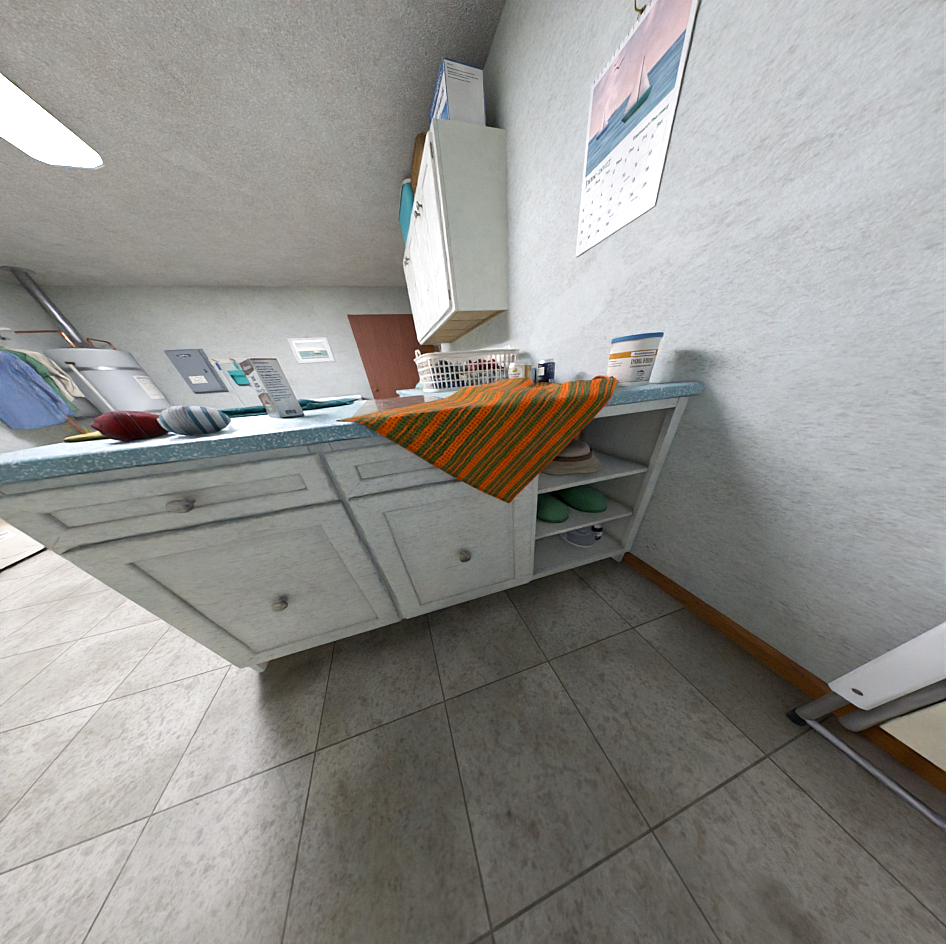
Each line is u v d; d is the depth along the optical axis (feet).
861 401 1.363
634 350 1.951
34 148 3.574
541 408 1.618
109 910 1.315
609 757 1.688
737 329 1.735
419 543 1.972
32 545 4.667
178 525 1.370
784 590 1.895
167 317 8.894
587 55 2.115
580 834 1.417
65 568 4.233
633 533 2.974
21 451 1.293
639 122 1.902
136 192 4.693
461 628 2.646
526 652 2.366
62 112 3.346
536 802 1.535
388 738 1.868
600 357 2.835
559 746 1.756
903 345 1.213
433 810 1.538
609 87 2.015
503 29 2.813
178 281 8.263
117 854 1.478
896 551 1.392
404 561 2.048
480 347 5.790
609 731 1.808
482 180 3.376
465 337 6.482
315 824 1.523
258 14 2.633
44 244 5.915
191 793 1.685
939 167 1.039
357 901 1.284
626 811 1.478
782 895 1.214
